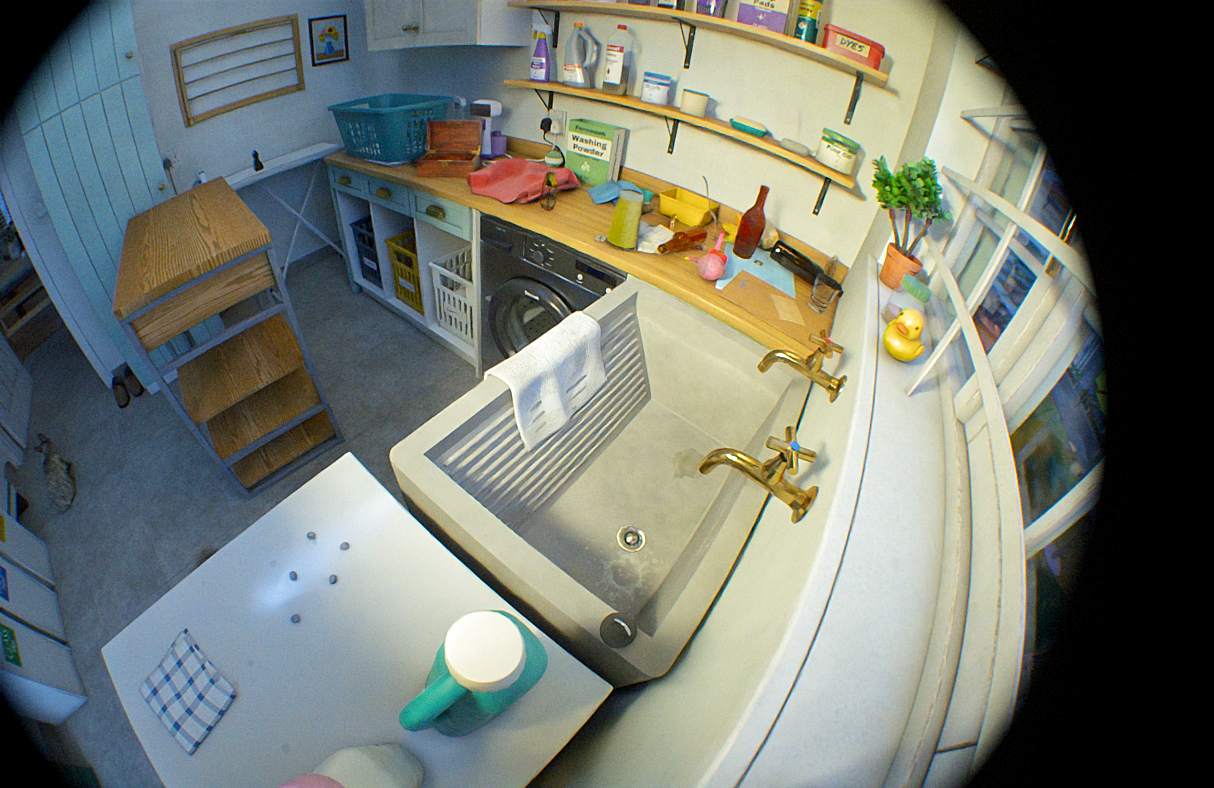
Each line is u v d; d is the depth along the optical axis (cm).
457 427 68.6
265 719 38.2
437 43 127.0
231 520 141.9
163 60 111.1
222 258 91.2
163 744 31.3
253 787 31.3
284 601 49.9
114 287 134.3
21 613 68.3
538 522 90.0
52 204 87.8
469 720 33.1
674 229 122.6
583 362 89.7
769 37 68.9
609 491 95.8
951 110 34.8
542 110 152.8
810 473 47.8
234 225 101.9
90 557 117.1
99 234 115.4
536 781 53.6
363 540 57.5
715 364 95.1
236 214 108.0
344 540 57.2
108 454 154.0
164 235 103.0
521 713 42.9
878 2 47.2
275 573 52.4
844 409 47.2
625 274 113.0
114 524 130.4
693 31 93.6
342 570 54.1
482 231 141.6
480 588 54.0
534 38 120.0
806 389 79.0
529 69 142.4
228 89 151.5
